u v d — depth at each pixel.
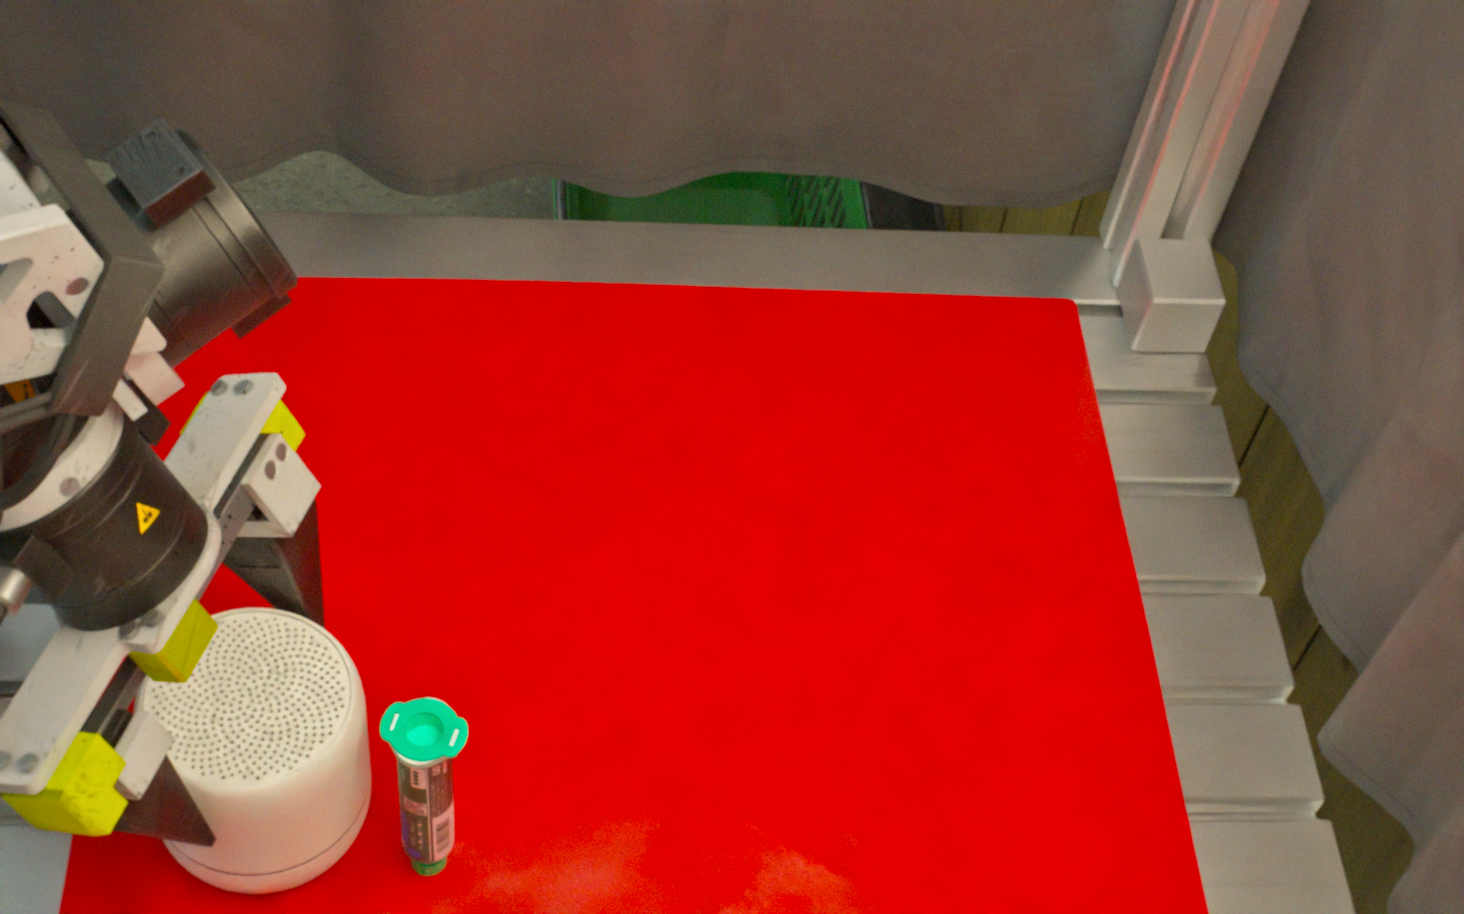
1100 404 0.914
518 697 0.788
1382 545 0.794
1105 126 0.961
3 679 0.772
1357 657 0.836
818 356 0.914
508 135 0.941
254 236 0.575
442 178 0.945
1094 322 0.946
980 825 0.774
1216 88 0.864
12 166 0.548
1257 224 0.947
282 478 0.670
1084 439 0.899
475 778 0.764
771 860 0.756
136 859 0.730
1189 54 0.857
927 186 0.977
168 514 0.612
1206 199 0.916
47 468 0.548
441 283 0.917
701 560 0.837
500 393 0.881
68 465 0.579
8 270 0.512
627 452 0.868
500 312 0.910
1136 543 0.867
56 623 0.788
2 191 0.533
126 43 0.876
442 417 0.870
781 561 0.841
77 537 0.592
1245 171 0.942
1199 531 0.875
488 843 0.748
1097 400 0.928
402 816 0.705
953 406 0.903
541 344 0.901
